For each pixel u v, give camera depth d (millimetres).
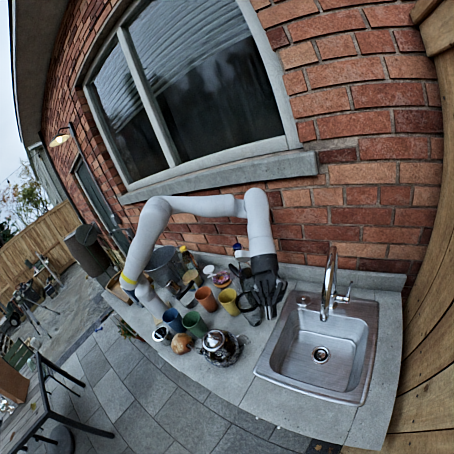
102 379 1438
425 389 185
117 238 2502
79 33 544
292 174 554
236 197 774
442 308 253
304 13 250
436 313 278
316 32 278
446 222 286
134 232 1675
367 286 622
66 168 1995
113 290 1265
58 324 2519
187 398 1175
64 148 1647
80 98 966
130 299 1064
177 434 894
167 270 1047
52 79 993
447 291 247
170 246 1206
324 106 404
